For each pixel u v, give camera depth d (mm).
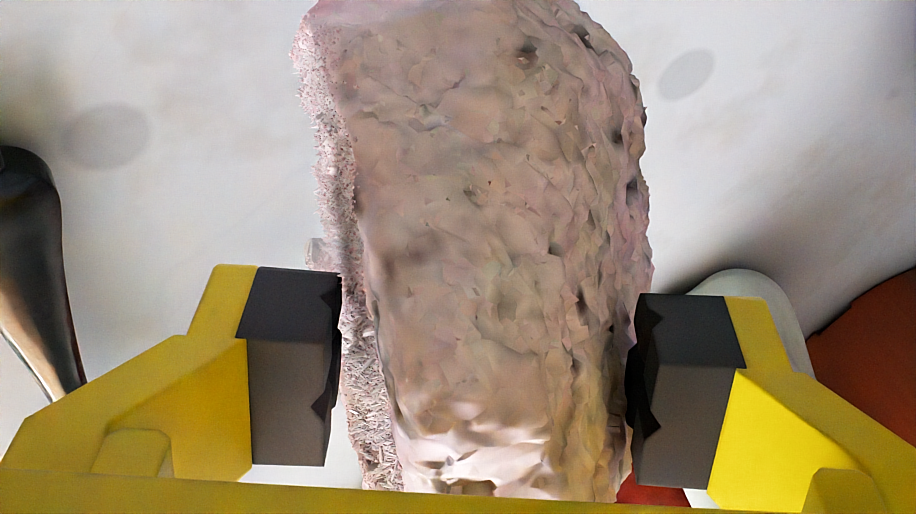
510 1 121
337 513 86
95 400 107
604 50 144
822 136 271
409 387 100
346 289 135
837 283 336
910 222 327
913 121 284
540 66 116
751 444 121
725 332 127
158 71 172
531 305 106
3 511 83
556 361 108
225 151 191
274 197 204
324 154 142
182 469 116
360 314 130
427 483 110
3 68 160
